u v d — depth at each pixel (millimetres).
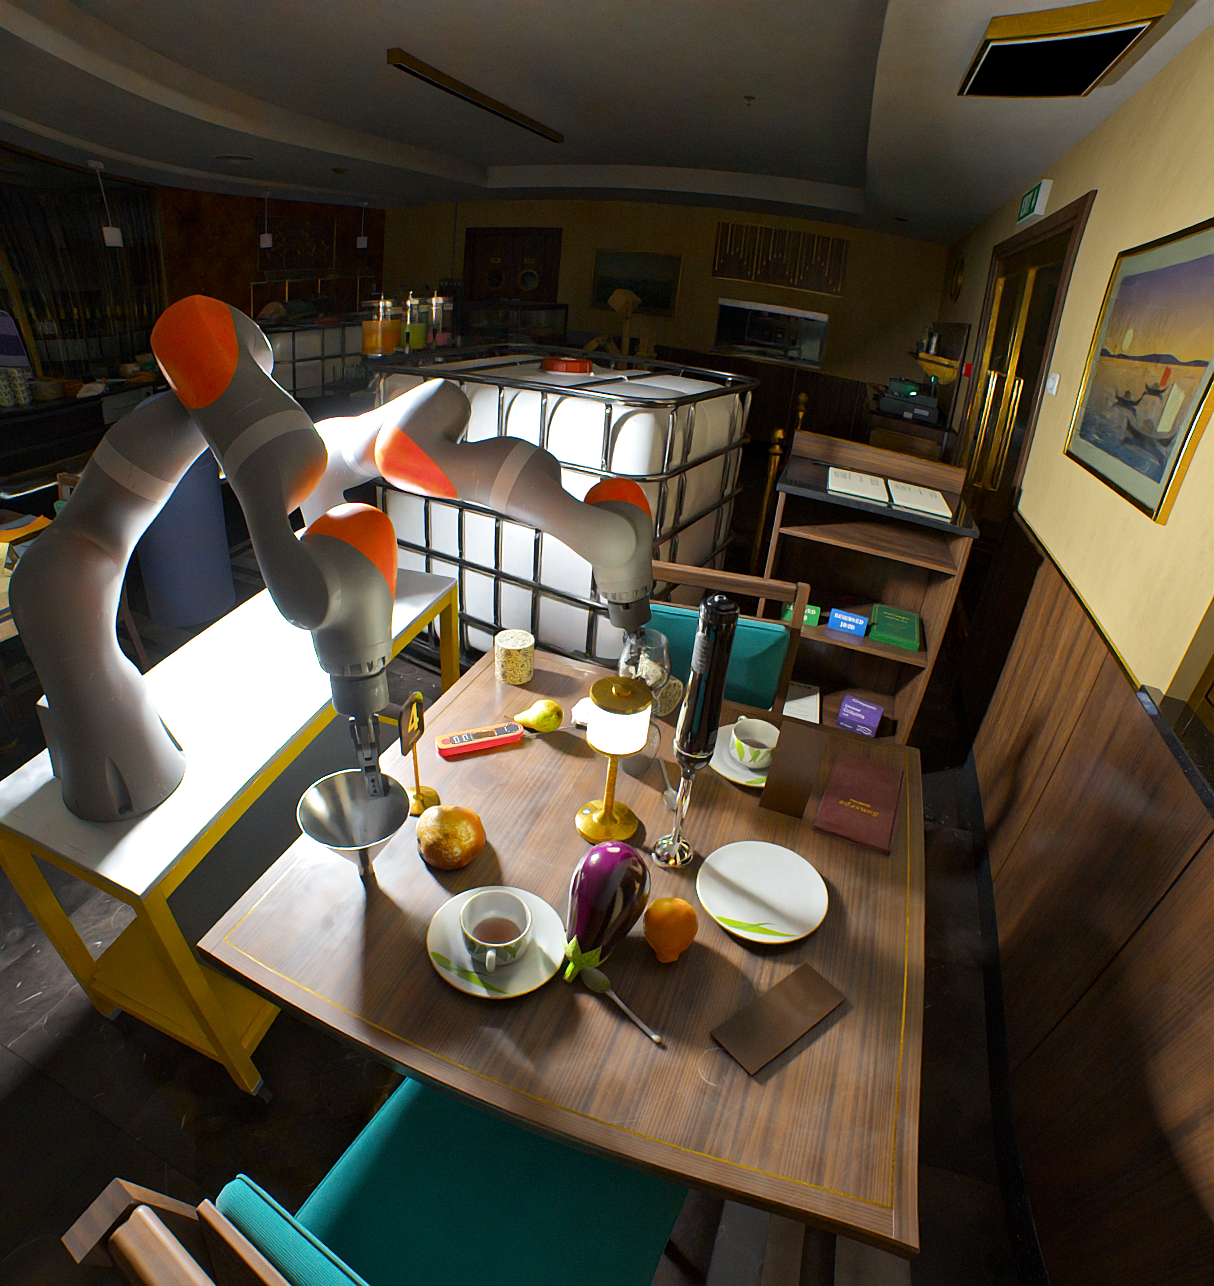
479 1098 639
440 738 1149
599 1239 709
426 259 7014
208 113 2805
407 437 1132
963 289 4305
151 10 2296
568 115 3561
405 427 1134
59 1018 1254
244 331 782
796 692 2625
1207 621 1028
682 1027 739
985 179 2786
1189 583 1091
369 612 792
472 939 758
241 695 1263
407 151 4461
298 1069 1273
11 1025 1228
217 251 4960
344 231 6378
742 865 965
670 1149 604
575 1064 687
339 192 5404
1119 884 1091
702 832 1033
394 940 808
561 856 968
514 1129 834
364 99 3187
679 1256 1025
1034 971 1328
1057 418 2042
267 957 752
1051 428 2101
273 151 3488
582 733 1227
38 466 3439
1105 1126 914
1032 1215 1022
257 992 727
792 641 1614
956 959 1669
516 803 1056
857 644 2213
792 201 4781
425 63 2632
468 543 2371
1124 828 1132
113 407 3843
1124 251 1533
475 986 749
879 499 2007
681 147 4231
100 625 820
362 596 773
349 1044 689
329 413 3174
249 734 1164
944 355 4705
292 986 723
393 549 818
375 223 6788
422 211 6744
